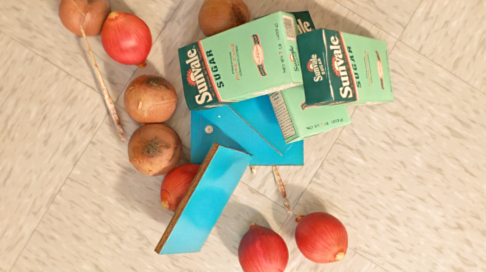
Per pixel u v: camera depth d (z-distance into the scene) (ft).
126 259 2.523
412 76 2.567
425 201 2.535
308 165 2.545
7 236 2.528
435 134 2.552
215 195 2.355
